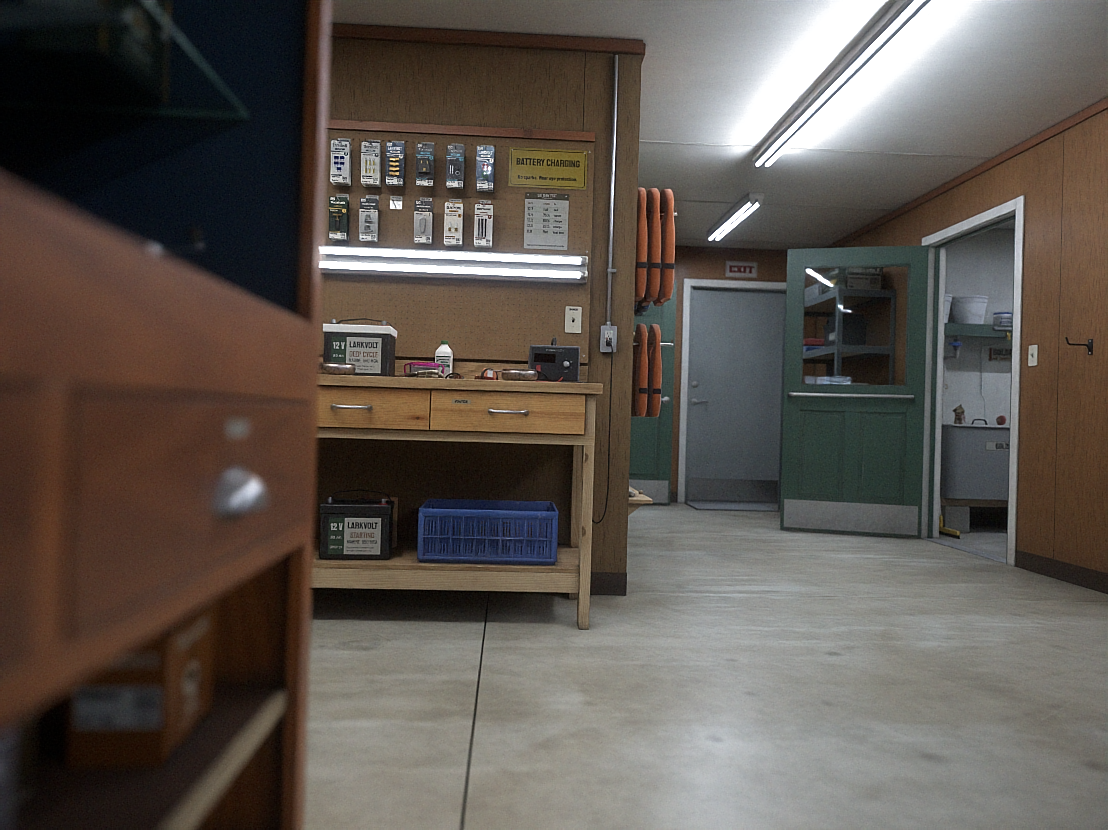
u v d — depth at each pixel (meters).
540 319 3.413
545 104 3.448
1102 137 3.922
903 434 5.522
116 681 0.805
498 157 3.409
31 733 0.745
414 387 2.814
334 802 1.548
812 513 5.659
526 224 3.411
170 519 0.617
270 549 0.889
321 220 1.076
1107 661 2.671
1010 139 4.487
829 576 4.028
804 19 3.230
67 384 0.472
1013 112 4.106
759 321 7.577
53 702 0.973
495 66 3.438
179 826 0.703
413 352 3.384
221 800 1.059
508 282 3.407
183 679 0.858
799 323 5.706
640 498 3.730
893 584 3.873
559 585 2.884
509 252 3.434
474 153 3.404
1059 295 4.195
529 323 3.410
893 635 2.921
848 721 2.056
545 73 3.449
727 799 1.610
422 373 2.912
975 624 3.125
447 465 3.414
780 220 6.424
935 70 3.653
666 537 5.203
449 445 3.415
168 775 0.790
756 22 3.266
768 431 7.573
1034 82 3.746
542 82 3.448
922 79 3.751
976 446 5.826
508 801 1.573
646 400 3.757
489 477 3.422
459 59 3.430
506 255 3.331
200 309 0.668
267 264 1.065
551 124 3.448
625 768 1.739
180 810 0.721
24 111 1.050
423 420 2.826
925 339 5.485
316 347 1.070
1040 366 4.328
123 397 0.536
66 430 0.471
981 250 6.451
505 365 3.410
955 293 6.437
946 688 2.342
